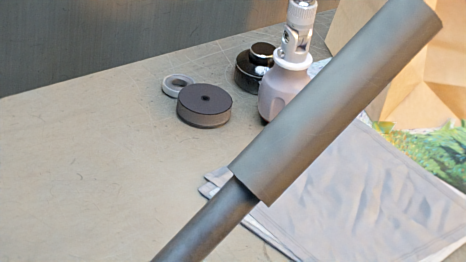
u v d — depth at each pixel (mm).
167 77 1125
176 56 1170
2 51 1552
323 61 1196
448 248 984
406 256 968
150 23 1684
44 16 1562
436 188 1044
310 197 1012
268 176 557
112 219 964
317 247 961
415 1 560
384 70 561
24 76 1599
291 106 565
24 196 972
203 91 1097
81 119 1067
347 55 563
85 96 1096
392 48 559
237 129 1086
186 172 1025
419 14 560
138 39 1687
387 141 1091
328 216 994
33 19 1554
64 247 930
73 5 1581
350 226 988
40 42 1582
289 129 558
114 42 1663
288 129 558
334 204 1008
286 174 560
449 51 1092
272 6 1818
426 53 1100
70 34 1606
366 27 568
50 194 978
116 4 1626
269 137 561
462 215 1019
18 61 1578
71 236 941
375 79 561
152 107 1096
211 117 1072
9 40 1549
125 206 979
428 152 1094
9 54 1562
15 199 968
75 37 1614
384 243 977
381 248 971
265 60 1124
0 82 1579
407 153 1088
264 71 1122
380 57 559
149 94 1112
